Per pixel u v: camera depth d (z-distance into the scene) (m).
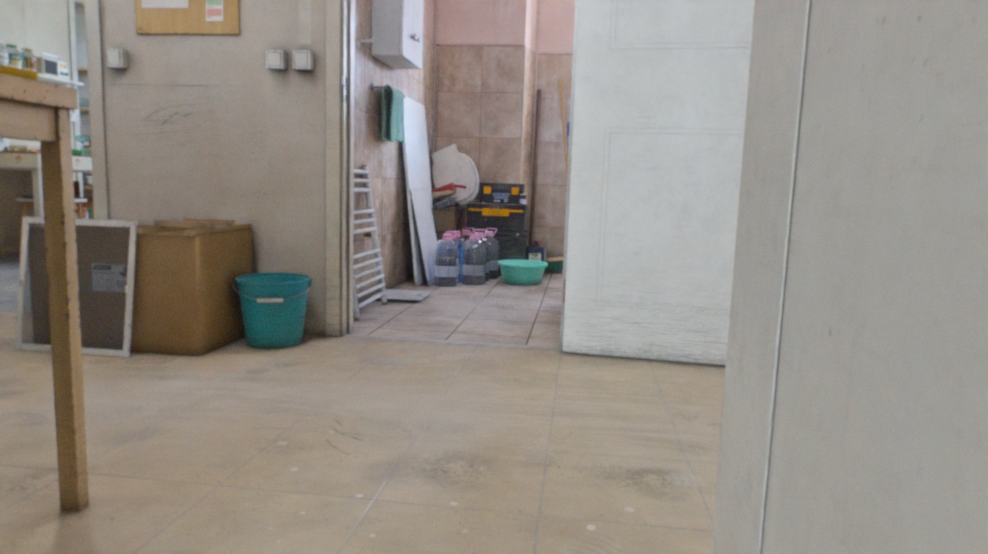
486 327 3.039
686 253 2.450
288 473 1.456
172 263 2.350
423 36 4.604
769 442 0.337
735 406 0.428
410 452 1.592
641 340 2.523
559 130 5.201
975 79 0.166
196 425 1.720
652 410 1.956
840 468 0.242
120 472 1.434
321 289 2.750
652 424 1.839
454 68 4.954
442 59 4.957
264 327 2.495
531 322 3.187
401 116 3.751
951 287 0.172
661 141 2.422
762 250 0.378
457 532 1.231
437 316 3.257
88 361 2.276
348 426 1.748
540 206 5.294
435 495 1.376
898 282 0.203
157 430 1.678
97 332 2.422
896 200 0.207
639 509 1.343
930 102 0.189
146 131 2.762
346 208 2.727
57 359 1.223
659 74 2.396
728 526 0.430
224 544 1.165
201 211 2.775
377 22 3.497
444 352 2.558
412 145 4.257
